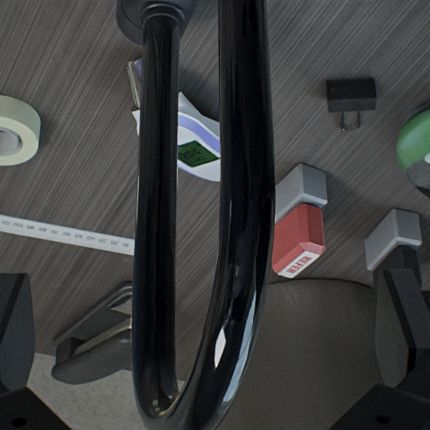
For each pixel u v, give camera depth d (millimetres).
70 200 809
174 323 473
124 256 878
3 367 201
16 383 214
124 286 909
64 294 932
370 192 803
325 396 827
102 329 971
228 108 390
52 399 1647
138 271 483
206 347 363
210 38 661
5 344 204
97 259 882
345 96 687
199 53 672
